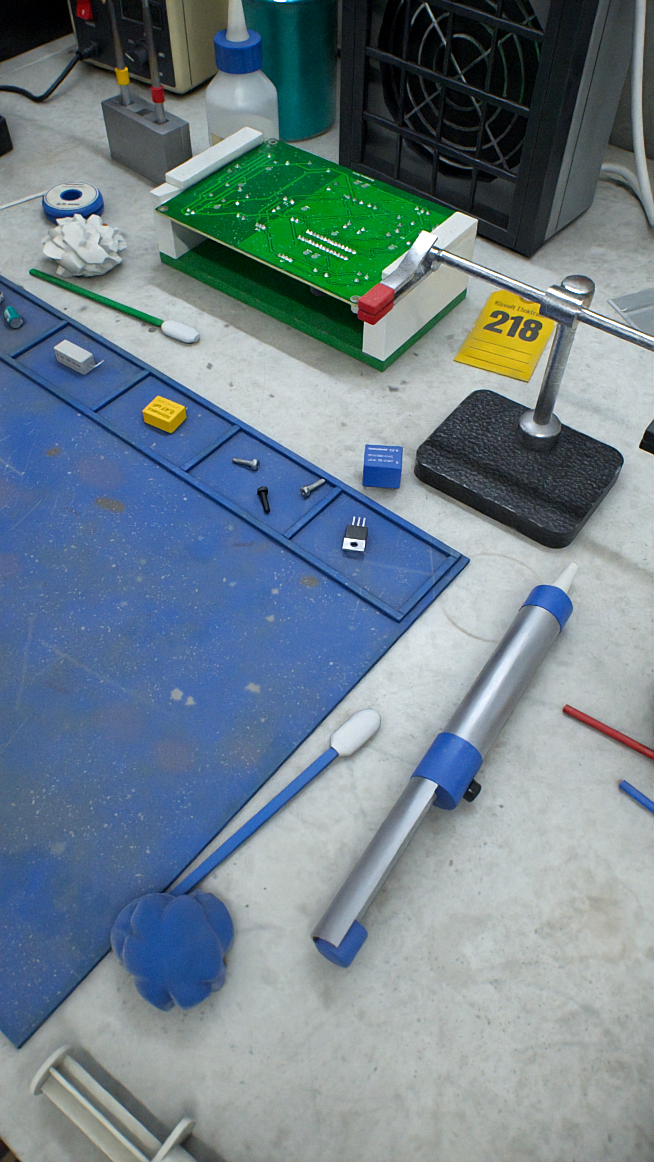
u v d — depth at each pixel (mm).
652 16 598
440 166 599
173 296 544
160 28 660
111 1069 291
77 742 358
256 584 408
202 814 341
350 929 302
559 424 447
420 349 517
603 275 564
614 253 579
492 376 503
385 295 377
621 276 563
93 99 698
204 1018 300
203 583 408
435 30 542
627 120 651
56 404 480
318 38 611
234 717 366
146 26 548
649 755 359
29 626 392
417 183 602
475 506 440
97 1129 272
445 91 538
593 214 607
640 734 367
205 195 530
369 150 625
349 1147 278
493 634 396
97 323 527
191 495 441
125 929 304
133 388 488
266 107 602
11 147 646
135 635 390
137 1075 290
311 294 534
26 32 738
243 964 311
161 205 523
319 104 647
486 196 582
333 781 353
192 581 408
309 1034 298
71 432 467
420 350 516
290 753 357
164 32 659
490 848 337
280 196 531
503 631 397
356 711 372
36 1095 279
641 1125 283
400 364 508
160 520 431
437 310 522
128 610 398
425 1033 298
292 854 335
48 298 542
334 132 671
